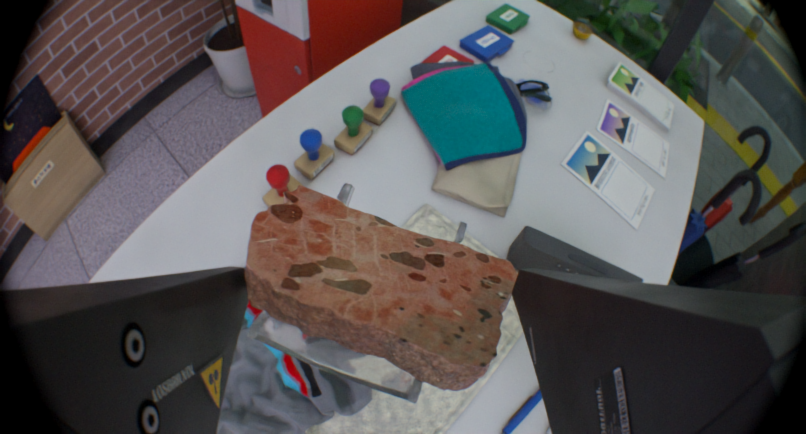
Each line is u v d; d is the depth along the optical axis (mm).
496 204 458
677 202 517
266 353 343
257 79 1182
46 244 1069
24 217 904
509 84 540
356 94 548
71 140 1012
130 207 1215
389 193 472
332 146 499
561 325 83
